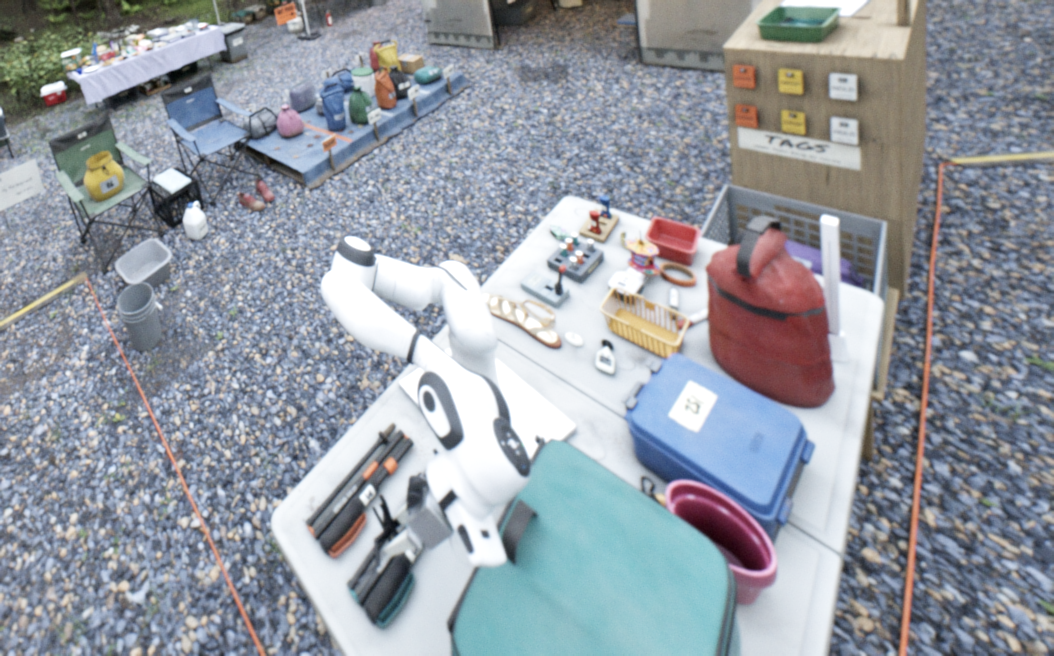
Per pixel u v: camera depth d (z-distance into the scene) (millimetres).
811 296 1064
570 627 742
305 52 7135
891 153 1646
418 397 833
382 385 2035
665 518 837
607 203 1746
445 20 5869
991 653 1105
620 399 1199
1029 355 1622
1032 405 1501
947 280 1918
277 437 1929
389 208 3166
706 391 1074
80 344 2644
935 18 3899
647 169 2960
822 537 900
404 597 951
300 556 1048
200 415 2094
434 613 921
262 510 1698
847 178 1748
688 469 972
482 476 716
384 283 1220
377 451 1211
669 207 2622
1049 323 1698
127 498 1843
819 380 1068
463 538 717
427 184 3316
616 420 1157
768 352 1098
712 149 2990
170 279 2992
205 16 12454
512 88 4442
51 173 4994
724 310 1157
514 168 3269
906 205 1720
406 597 944
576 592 773
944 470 1405
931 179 2398
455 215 2958
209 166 4332
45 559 1714
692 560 778
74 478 1953
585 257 1617
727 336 1170
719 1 3722
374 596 945
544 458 955
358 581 795
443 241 2763
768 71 1848
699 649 693
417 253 2716
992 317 1756
